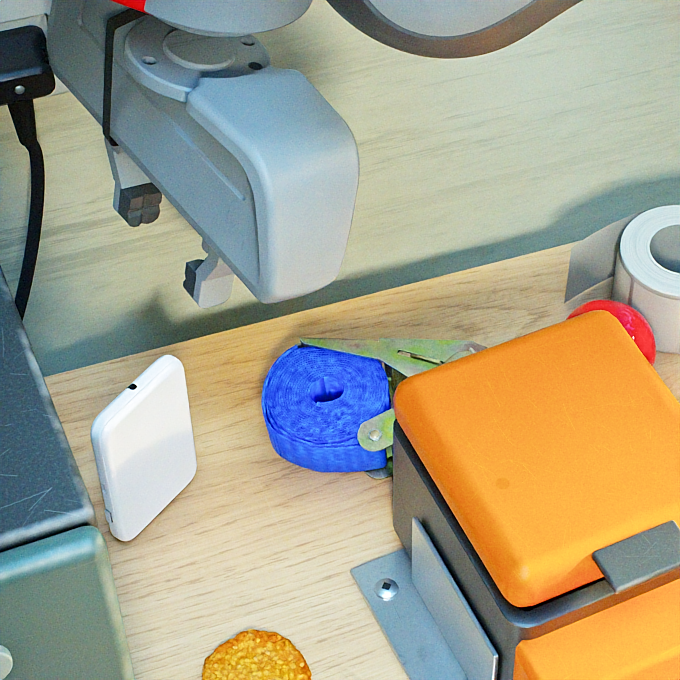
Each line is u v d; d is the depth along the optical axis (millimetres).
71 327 1115
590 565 833
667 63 1126
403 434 905
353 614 951
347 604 955
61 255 1067
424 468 893
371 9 635
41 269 1069
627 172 1190
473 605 883
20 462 643
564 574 828
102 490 936
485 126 1111
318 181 752
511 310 1083
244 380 1044
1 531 625
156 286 1114
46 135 995
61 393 1035
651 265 1040
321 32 1009
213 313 1151
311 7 994
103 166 1027
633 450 863
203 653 934
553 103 1117
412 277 1193
